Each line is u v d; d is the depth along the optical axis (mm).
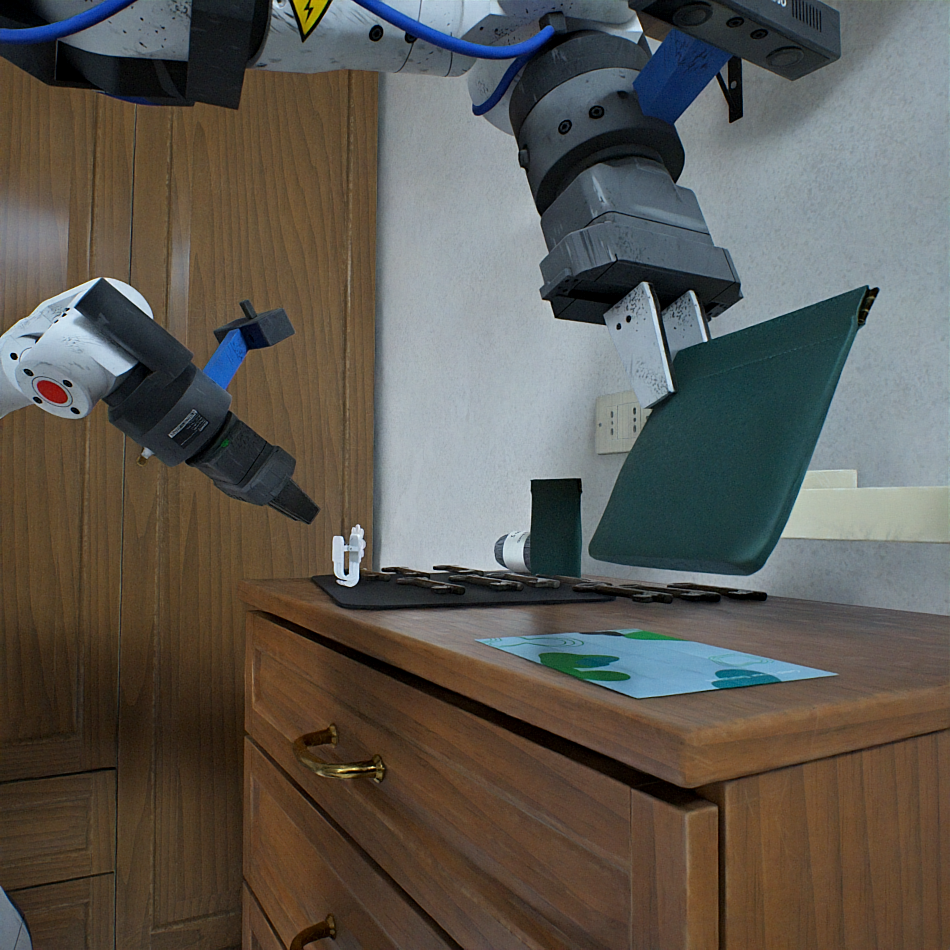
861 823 370
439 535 1498
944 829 402
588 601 739
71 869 1417
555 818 398
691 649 486
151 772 1490
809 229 800
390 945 586
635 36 476
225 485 779
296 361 1664
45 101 1451
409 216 1662
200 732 1538
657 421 403
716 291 439
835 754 362
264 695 904
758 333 368
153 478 1516
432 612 666
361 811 623
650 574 990
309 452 1669
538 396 1220
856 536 506
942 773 402
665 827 330
